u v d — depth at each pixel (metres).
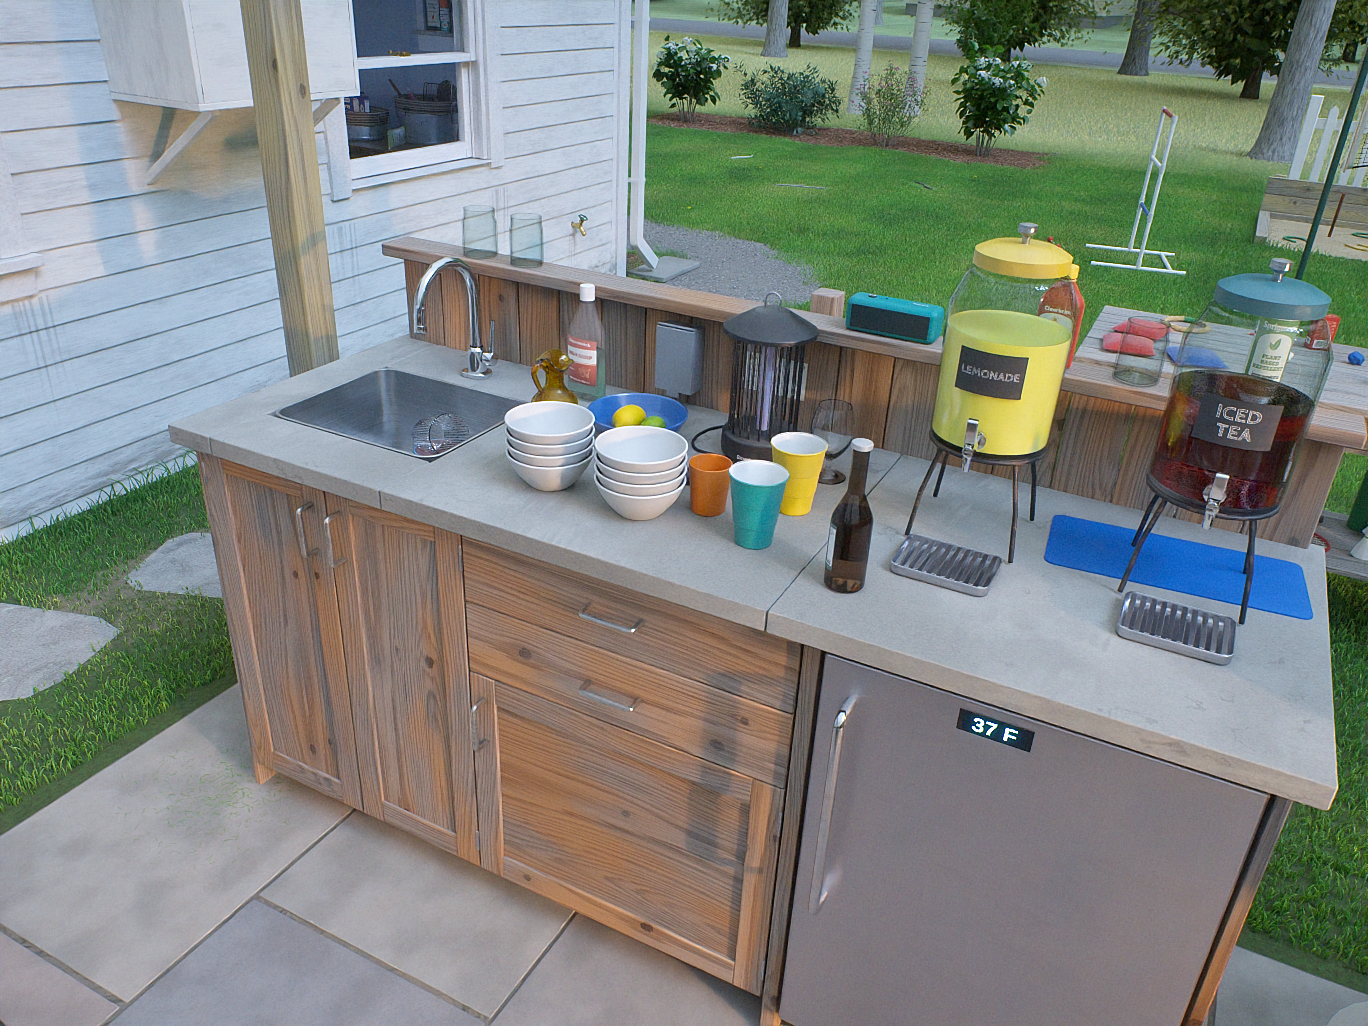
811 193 9.279
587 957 2.051
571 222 5.710
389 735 2.101
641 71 5.813
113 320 3.460
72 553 3.271
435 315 2.399
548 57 5.172
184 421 1.972
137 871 2.186
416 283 2.388
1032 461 1.600
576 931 2.105
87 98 3.200
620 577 1.592
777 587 1.546
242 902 2.129
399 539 1.859
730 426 1.939
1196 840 1.341
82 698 2.657
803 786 1.643
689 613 1.610
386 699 2.059
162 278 3.580
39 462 3.352
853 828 1.597
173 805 2.357
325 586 1.997
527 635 1.794
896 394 1.961
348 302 4.376
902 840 1.563
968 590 1.548
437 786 2.094
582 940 2.086
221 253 3.769
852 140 12.485
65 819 2.304
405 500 1.743
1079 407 1.816
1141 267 7.334
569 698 1.808
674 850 1.847
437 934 2.083
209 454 1.942
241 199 3.782
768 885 1.763
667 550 1.627
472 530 1.699
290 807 2.369
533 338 2.297
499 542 1.681
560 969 2.024
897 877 1.595
